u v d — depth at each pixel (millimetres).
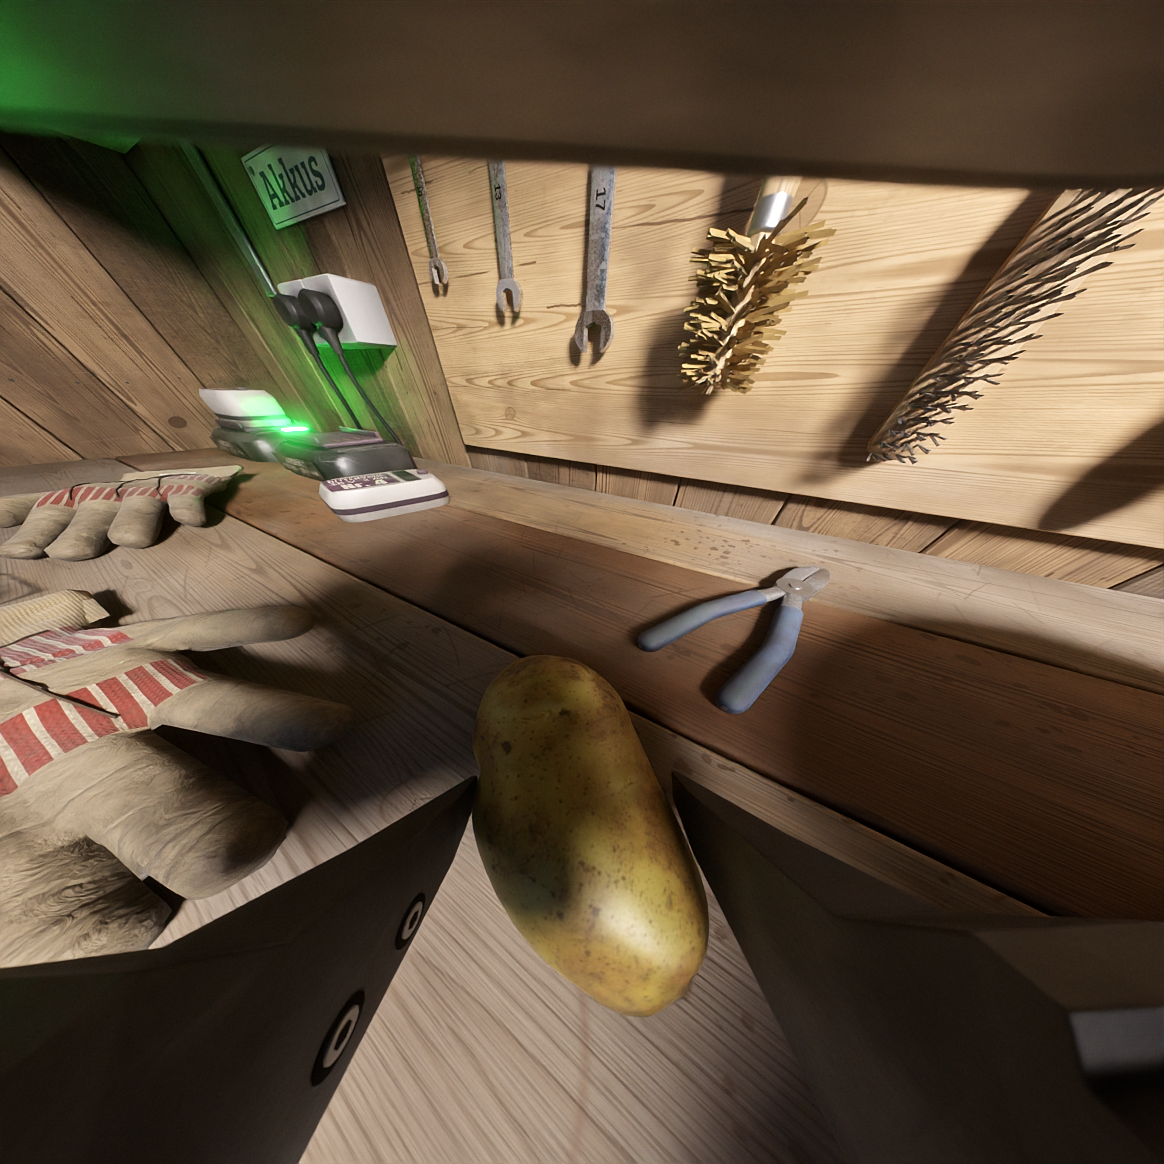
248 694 113
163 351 502
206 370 545
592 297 242
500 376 345
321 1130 58
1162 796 111
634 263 226
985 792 111
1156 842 100
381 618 182
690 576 231
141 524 242
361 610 188
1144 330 153
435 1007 70
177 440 555
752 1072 64
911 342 190
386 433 560
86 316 439
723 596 210
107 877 77
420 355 402
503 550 259
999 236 154
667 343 250
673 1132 59
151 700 109
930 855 99
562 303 266
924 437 192
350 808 102
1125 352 159
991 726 133
